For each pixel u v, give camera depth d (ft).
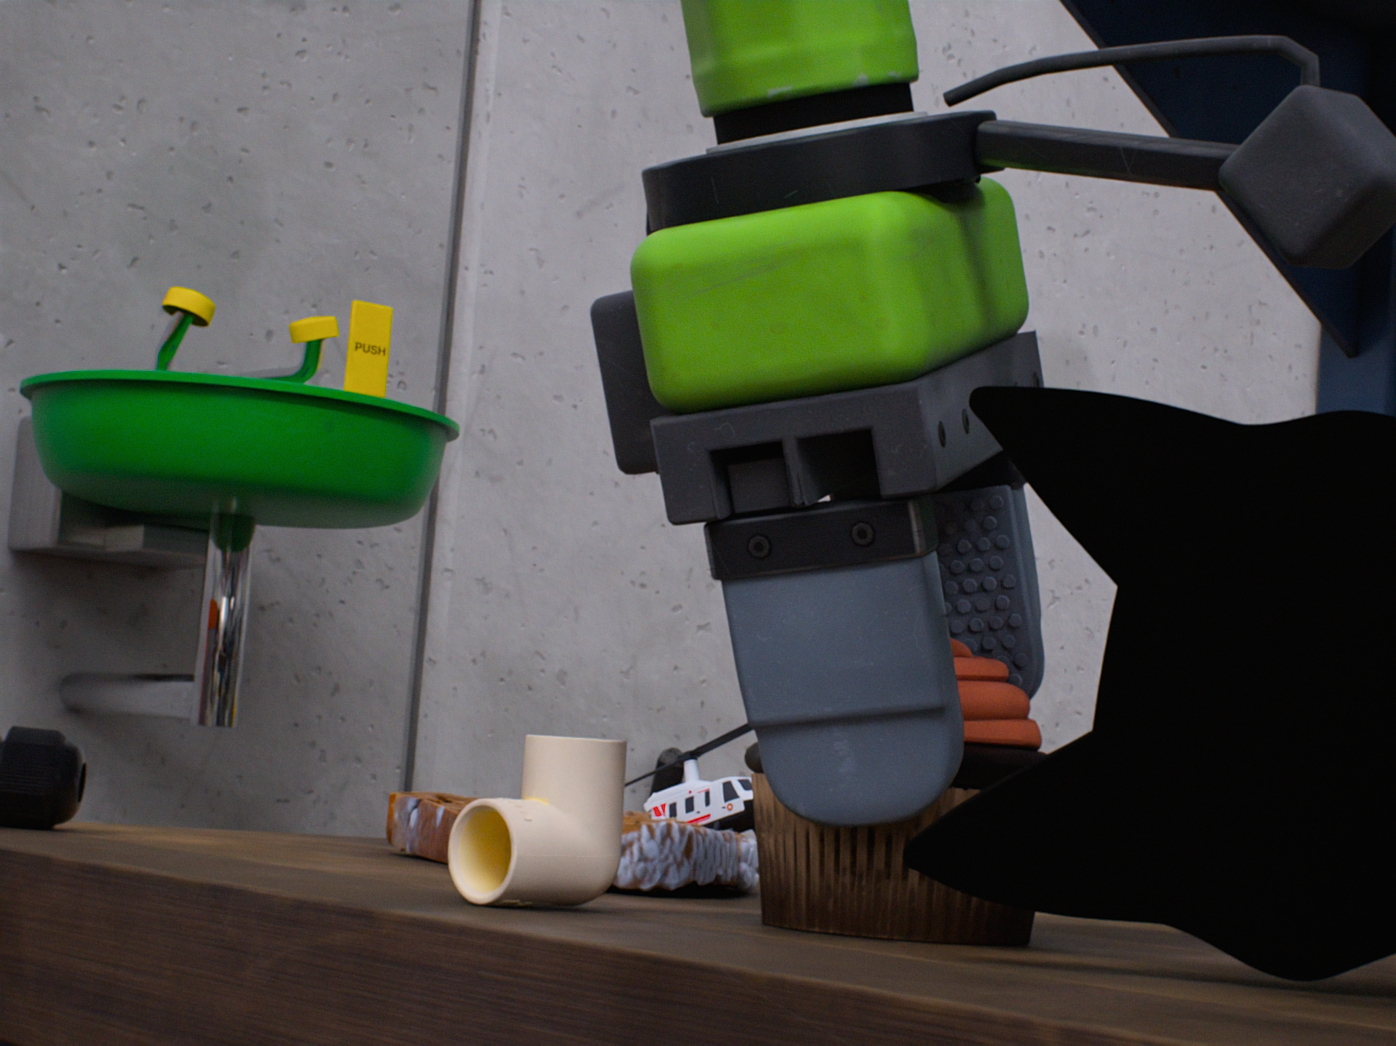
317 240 6.877
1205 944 1.858
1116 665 1.422
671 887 1.958
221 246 6.702
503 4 7.270
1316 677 1.407
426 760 7.041
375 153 6.996
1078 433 1.424
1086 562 8.618
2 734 6.290
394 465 5.660
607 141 7.473
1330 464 1.405
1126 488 1.421
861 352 1.503
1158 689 1.419
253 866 1.970
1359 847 1.405
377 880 1.894
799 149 1.541
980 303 1.639
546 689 7.271
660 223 1.617
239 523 5.822
